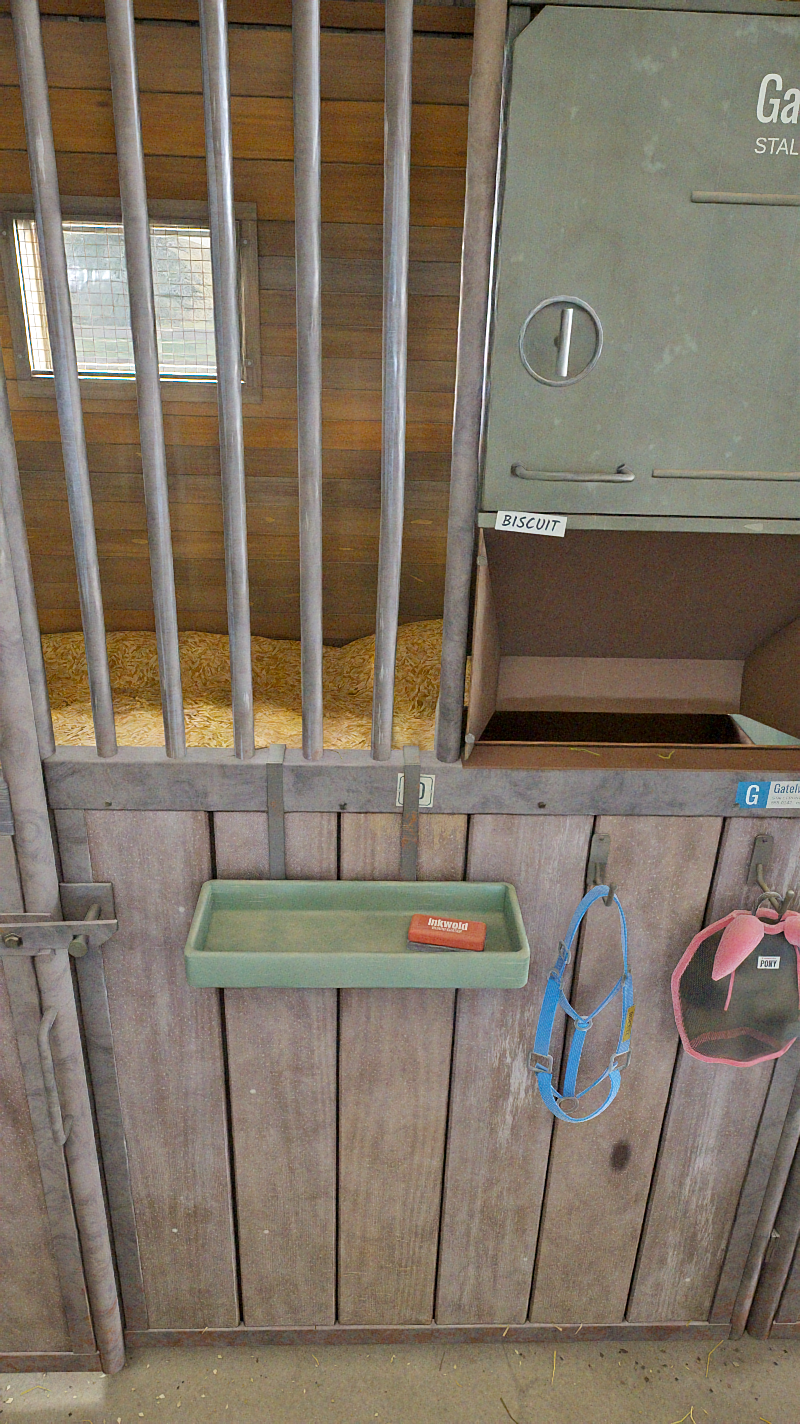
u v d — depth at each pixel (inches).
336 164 158.40
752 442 42.81
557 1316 68.53
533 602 52.33
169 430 175.31
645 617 53.83
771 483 43.61
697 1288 67.83
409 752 50.11
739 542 47.31
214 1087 58.19
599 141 37.69
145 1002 55.25
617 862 52.22
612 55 36.51
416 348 170.76
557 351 41.26
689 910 53.80
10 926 48.90
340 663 187.93
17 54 36.28
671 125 37.54
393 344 40.82
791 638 54.19
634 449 42.77
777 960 50.94
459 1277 66.41
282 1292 66.58
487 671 52.72
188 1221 63.08
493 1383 66.87
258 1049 57.15
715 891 53.41
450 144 157.70
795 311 40.56
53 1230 59.33
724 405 42.10
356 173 158.97
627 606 52.75
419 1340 68.86
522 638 55.95
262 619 191.26
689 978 54.19
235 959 45.65
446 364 172.07
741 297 40.26
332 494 181.17
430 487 181.21
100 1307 62.56
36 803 46.97
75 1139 56.16
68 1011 52.55
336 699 177.89
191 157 158.31
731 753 51.37
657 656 58.02
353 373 172.21
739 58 36.68
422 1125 60.21
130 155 37.70
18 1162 57.05
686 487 43.57
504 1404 65.57
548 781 49.72
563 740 68.85
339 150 157.55
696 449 42.86
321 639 46.93
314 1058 57.58
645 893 53.15
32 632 45.84
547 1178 62.86
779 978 54.36
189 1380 66.42
